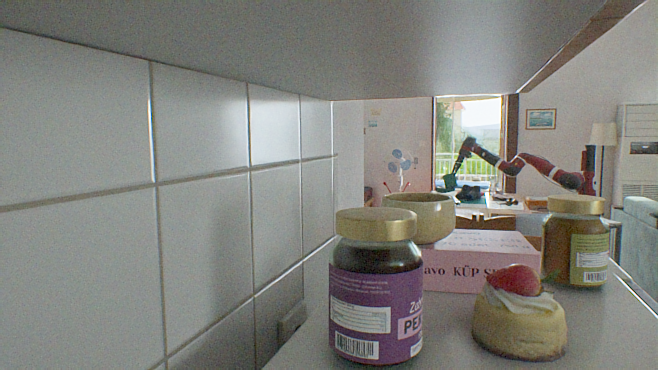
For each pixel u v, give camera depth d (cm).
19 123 23.8
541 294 36.2
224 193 43.5
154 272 34.2
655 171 494.0
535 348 34.2
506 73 43.1
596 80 531.6
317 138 68.8
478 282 49.0
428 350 36.6
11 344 23.6
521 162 345.4
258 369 51.3
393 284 31.9
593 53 529.8
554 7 20.5
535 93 555.4
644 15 508.8
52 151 25.7
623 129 500.2
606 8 21.2
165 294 35.4
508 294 35.9
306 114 64.1
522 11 21.2
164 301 35.3
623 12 21.9
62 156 26.3
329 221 75.5
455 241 53.2
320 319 43.0
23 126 24.0
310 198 66.5
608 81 527.5
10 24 22.5
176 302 36.8
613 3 20.4
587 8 20.8
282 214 56.8
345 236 33.3
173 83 35.8
